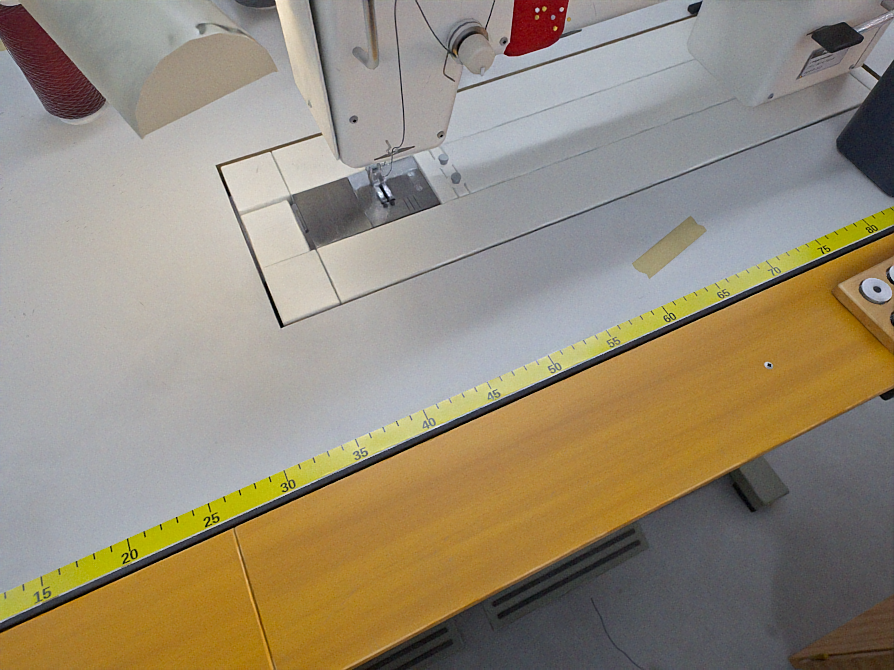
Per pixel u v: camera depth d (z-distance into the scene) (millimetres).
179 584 374
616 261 498
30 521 392
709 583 1110
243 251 500
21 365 447
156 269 490
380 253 500
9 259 494
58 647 357
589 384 443
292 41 402
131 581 375
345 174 543
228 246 502
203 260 495
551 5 386
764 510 1176
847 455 1232
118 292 479
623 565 1124
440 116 420
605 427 426
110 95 299
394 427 425
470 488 404
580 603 1092
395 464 412
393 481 406
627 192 535
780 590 1105
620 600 1095
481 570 379
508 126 575
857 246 509
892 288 472
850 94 599
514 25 388
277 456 414
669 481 408
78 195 528
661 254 501
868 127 524
